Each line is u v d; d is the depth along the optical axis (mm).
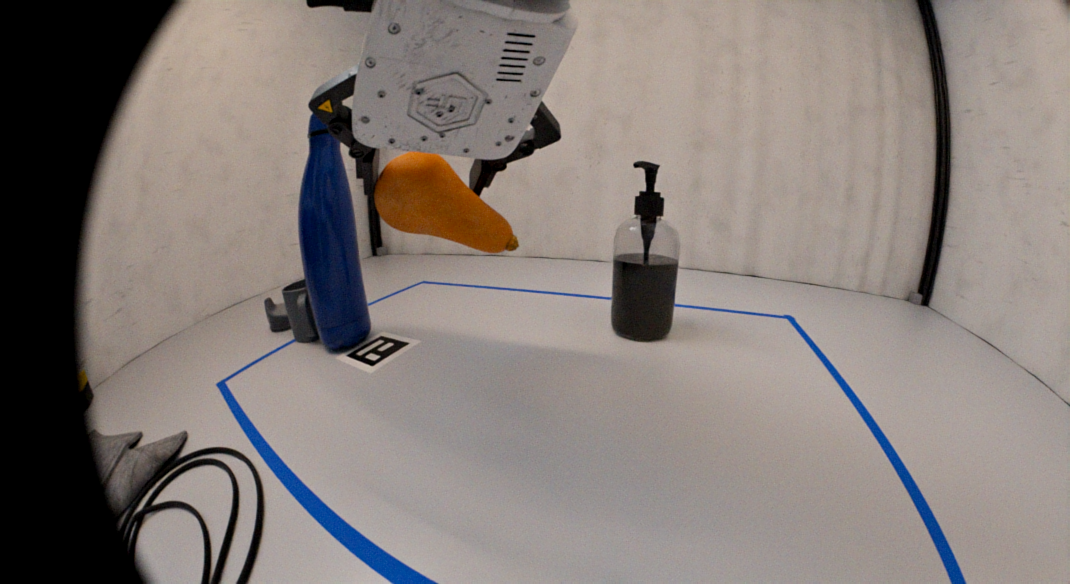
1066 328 133
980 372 240
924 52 337
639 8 479
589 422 199
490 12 67
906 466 139
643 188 646
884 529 101
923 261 548
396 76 84
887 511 112
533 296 447
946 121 378
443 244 779
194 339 178
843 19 380
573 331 337
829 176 550
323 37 340
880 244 567
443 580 85
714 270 677
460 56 88
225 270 307
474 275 559
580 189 665
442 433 172
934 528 88
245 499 66
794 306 466
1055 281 159
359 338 258
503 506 130
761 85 508
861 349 316
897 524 101
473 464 153
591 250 714
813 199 576
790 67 475
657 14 483
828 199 568
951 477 116
